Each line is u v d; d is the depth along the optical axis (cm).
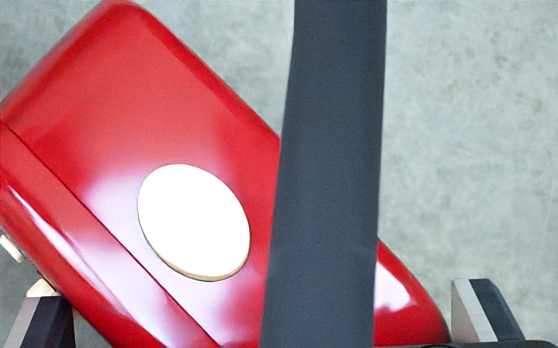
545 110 35.5
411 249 34.8
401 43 35.8
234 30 35.9
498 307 26.5
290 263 6.6
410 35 35.9
